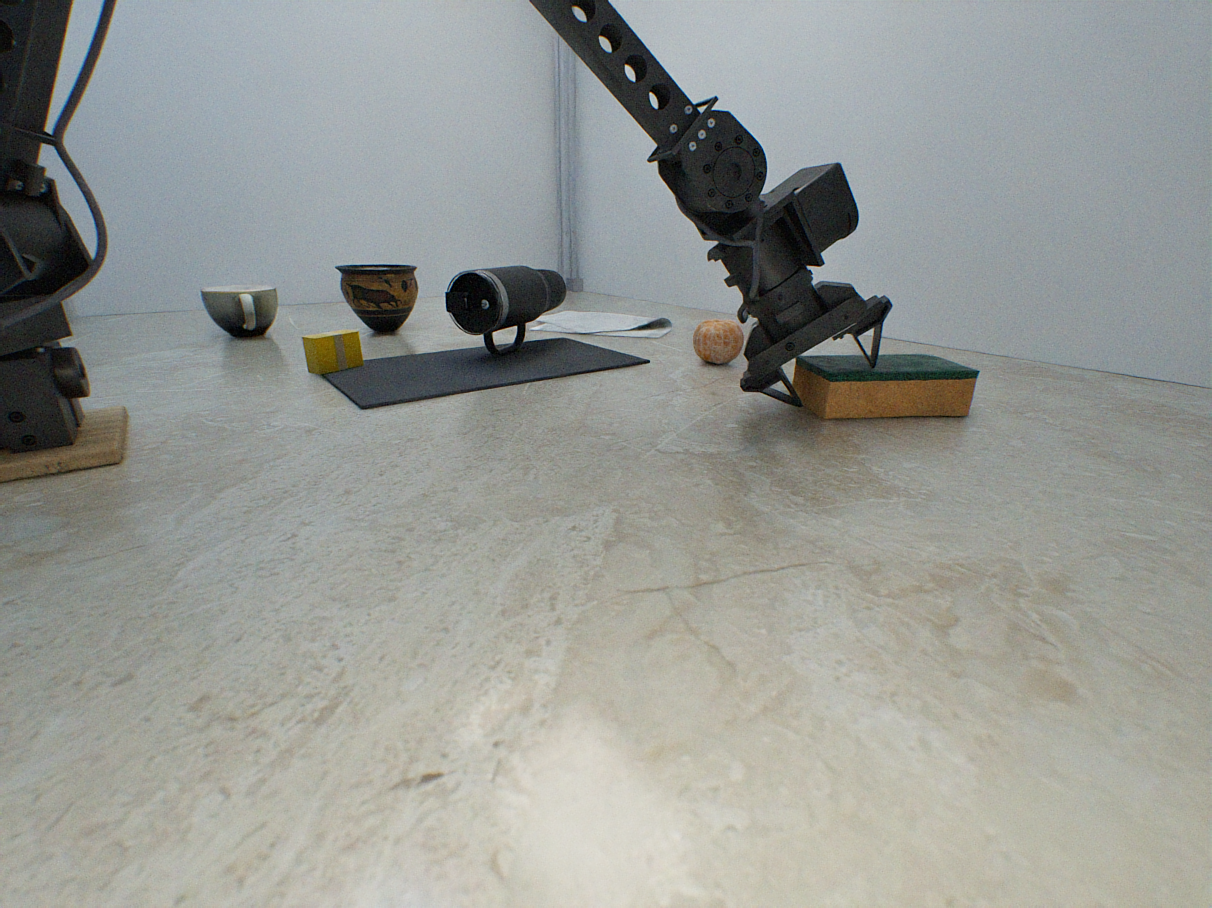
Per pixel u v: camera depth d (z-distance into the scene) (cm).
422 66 132.0
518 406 57.6
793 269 50.9
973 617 26.6
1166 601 27.9
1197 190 64.6
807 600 27.7
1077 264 74.6
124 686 22.1
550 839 16.7
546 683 22.5
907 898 15.3
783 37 100.9
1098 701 21.9
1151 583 29.3
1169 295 68.2
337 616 26.3
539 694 22.0
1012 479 41.6
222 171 116.9
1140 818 17.5
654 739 20.1
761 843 16.7
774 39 102.3
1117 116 68.7
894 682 22.7
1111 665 23.7
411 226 141.2
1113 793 18.3
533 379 66.8
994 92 77.9
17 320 37.9
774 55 103.0
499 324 71.7
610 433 50.2
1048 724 20.8
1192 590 28.8
